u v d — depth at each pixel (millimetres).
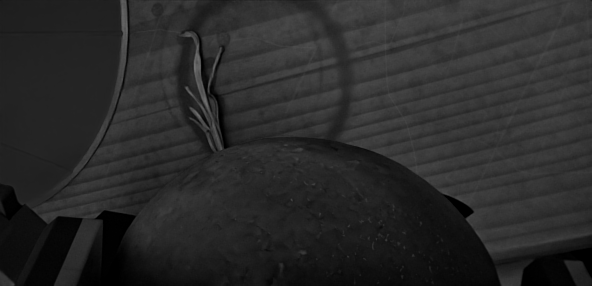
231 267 221
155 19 552
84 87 557
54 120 558
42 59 546
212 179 232
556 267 235
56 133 562
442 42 498
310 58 523
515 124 489
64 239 230
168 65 551
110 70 559
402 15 504
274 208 224
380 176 232
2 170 569
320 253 221
